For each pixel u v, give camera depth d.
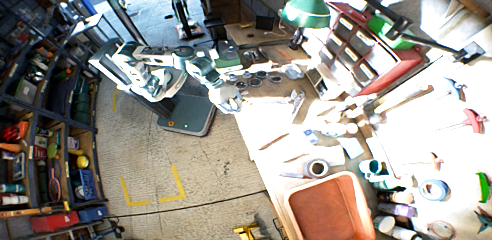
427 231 0.389
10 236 0.458
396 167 0.634
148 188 1.549
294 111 0.835
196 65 0.466
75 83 1.483
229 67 0.934
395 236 0.523
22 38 0.740
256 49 1.008
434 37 0.276
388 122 0.589
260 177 1.597
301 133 0.798
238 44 0.988
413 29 0.324
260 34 1.029
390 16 0.169
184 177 1.596
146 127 1.777
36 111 0.912
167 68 0.968
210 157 1.665
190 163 1.644
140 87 0.672
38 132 1.033
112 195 1.504
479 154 0.238
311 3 0.317
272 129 0.820
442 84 0.307
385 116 0.596
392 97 0.524
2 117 0.744
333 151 0.758
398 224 0.607
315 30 0.626
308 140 0.773
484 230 0.188
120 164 1.630
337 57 0.593
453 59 0.213
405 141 0.523
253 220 1.450
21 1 0.690
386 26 0.323
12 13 0.508
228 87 0.566
